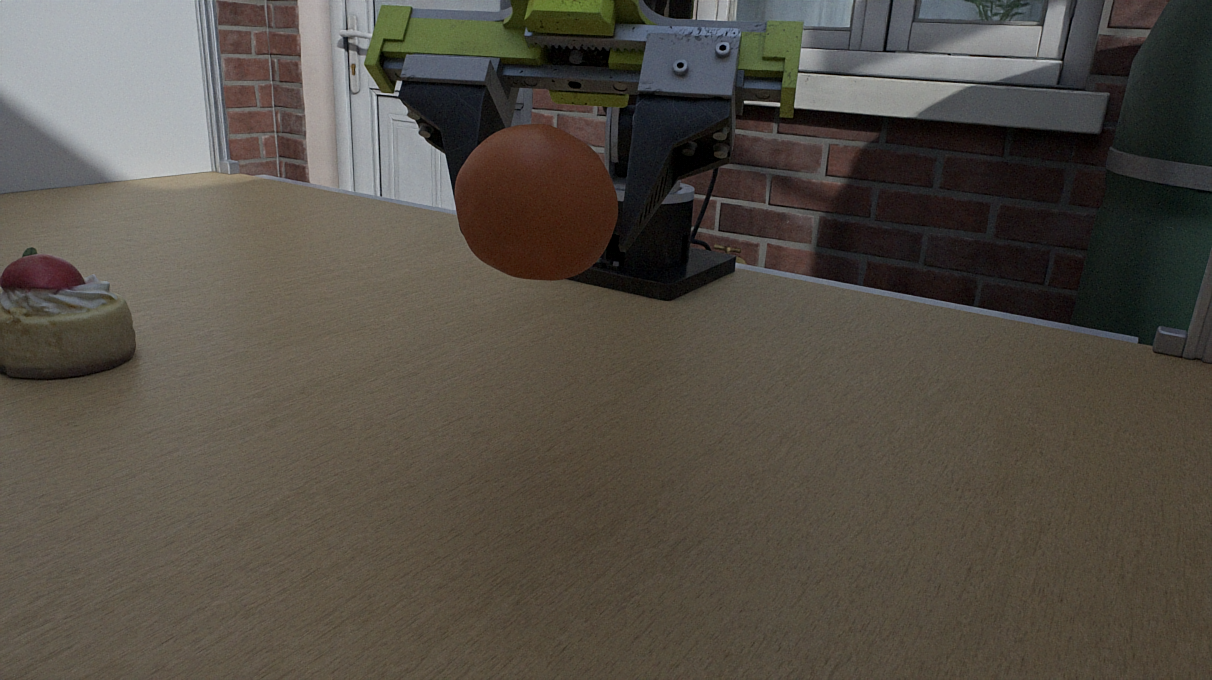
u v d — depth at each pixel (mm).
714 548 387
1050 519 426
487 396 536
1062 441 514
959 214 1672
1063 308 1615
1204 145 1093
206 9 1187
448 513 405
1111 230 1234
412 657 311
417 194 2623
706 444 487
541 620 334
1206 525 429
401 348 609
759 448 485
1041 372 626
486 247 325
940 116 1606
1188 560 397
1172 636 344
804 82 1723
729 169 1899
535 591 351
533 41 366
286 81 2573
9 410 486
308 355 588
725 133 345
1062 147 1551
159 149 1193
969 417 541
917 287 1747
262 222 966
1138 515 435
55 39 1056
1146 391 599
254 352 588
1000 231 1640
